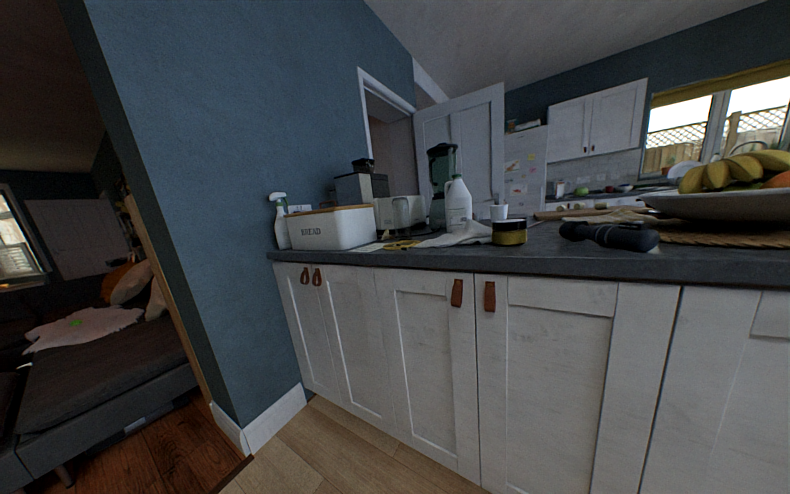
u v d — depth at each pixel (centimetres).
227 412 104.1
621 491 49.0
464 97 202.0
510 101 328.0
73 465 104.8
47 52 169.8
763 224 38.8
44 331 166.6
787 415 34.1
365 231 89.4
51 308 235.8
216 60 86.0
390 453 93.5
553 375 51.1
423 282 62.5
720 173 40.7
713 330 35.2
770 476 36.8
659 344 39.1
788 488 36.0
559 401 51.9
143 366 112.2
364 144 163.6
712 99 246.2
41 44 162.6
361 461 91.8
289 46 111.5
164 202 74.8
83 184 462.3
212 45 84.8
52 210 425.0
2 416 93.7
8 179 395.8
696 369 37.5
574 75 285.8
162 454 104.9
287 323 114.4
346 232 80.2
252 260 99.1
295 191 116.4
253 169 98.5
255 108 98.6
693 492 42.2
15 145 309.1
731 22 218.8
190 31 79.3
